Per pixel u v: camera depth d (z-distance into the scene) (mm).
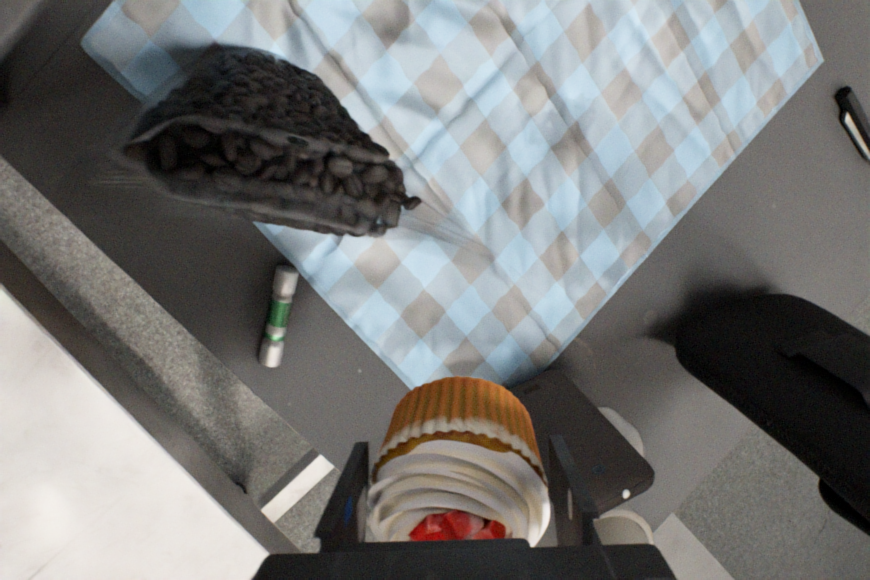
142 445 454
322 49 412
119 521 465
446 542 197
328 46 413
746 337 506
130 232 412
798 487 1986
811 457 416
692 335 526
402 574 172
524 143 469
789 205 554
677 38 481
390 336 481
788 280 576
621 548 180
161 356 1331
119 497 460
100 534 463
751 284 565
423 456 253
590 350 536
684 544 1642
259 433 1438
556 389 497
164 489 468
